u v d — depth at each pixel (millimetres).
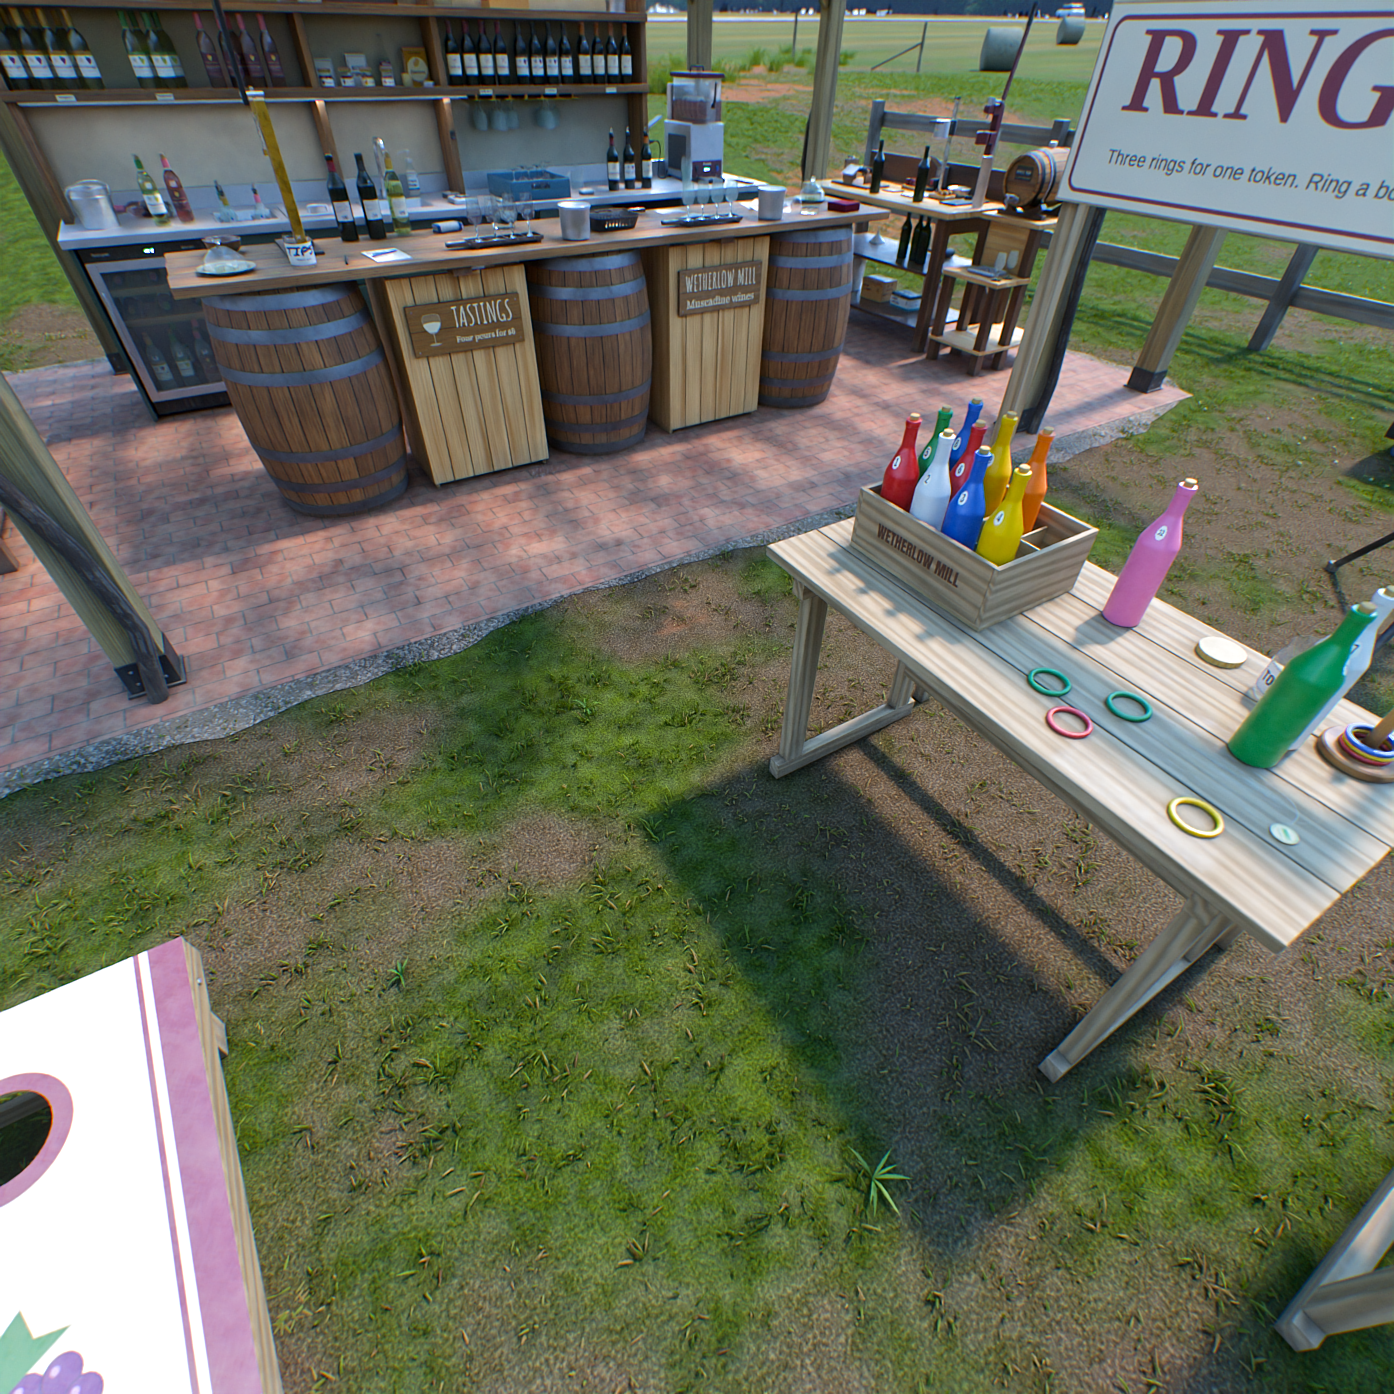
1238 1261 1317
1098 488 3614
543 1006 1647
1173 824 1113
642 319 3483
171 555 3035
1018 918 1829
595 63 4516
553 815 2052
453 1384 1184
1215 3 1172
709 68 5389
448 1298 1264
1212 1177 1414
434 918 1808
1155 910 1851
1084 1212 1361
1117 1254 1322
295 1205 1362
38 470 1915
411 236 3176
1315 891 1028
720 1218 1355
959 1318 1253
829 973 1714
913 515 1541
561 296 3264
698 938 1777
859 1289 1275
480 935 1775
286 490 3209
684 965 1724
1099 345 5350
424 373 3158
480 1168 1410
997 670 1382
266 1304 1179
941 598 1523
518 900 1849
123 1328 1084
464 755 2219
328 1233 1330
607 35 4628
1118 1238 1340
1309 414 4388
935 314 4874
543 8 4380
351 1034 1596
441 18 4164
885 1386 1188
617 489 3531
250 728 2293
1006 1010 1654
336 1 3827
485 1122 1470
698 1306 1260
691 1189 1389
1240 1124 1479
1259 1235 1346
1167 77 1258
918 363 4981
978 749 2266
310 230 3928
